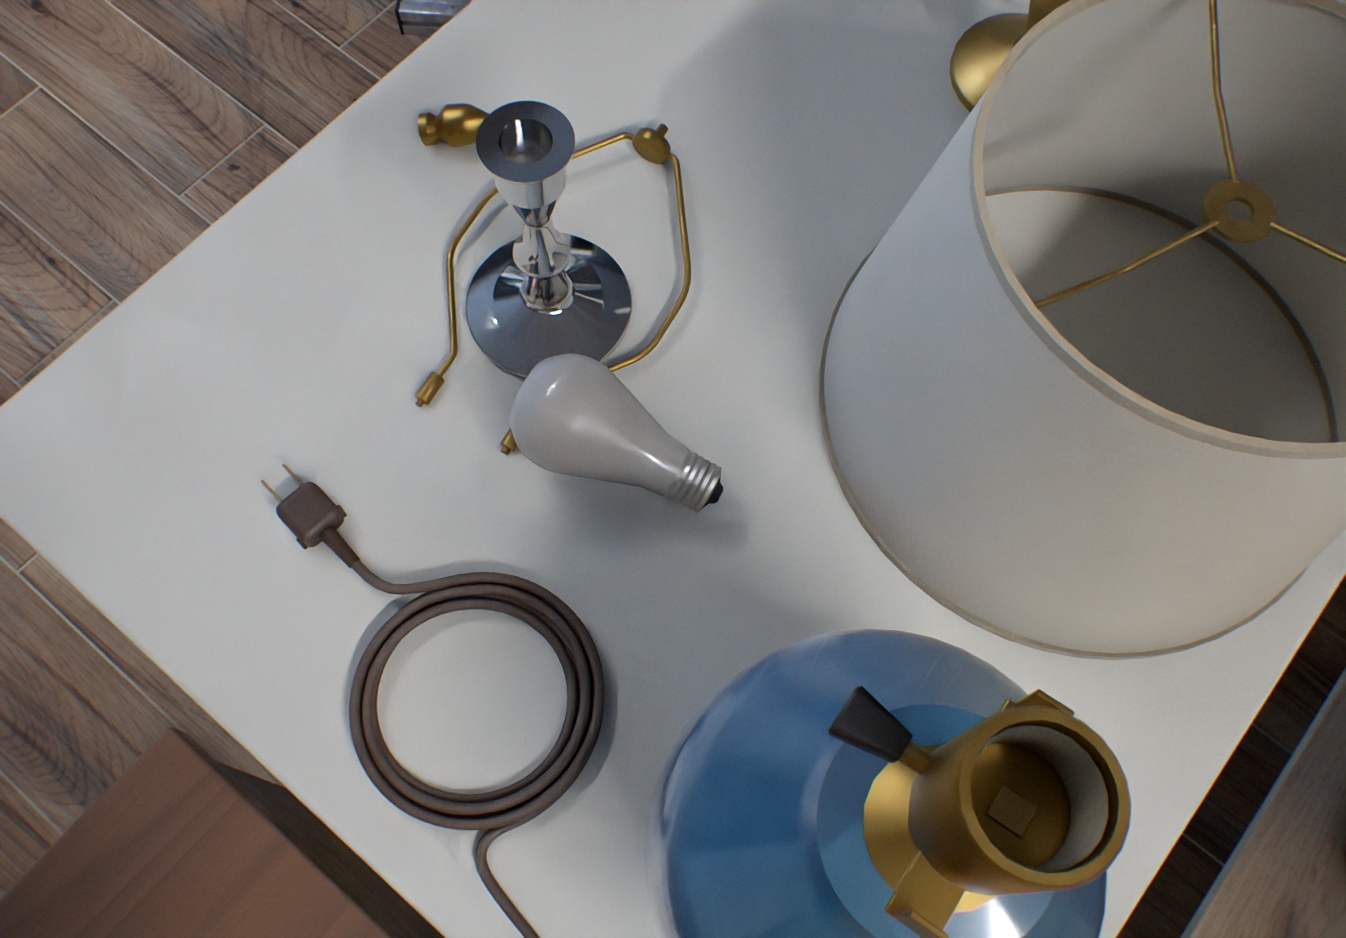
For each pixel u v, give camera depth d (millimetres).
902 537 554
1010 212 649
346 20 1614
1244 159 574
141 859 626
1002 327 426
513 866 517
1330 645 1326
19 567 1320
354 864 737
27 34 1592
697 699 546
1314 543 477
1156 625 524
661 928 405
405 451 587
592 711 534
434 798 517
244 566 563
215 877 624
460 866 516
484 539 571
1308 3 470
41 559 1324
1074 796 257
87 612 1303
